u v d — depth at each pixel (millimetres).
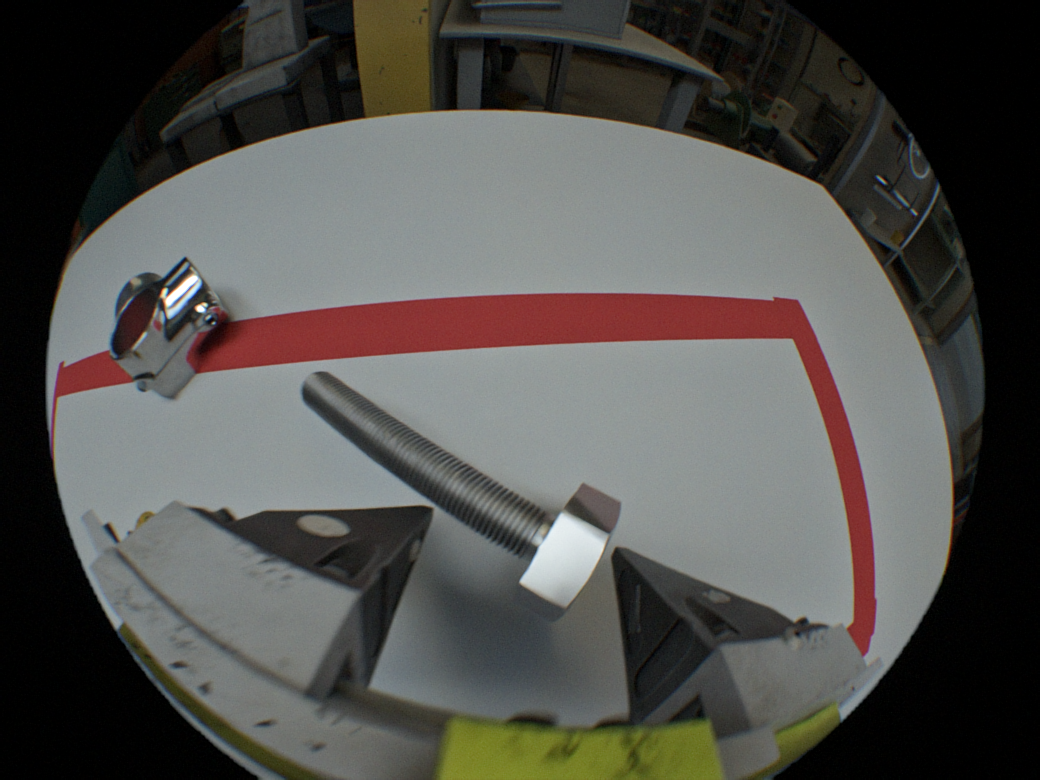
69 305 169
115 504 117
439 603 133
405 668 119
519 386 180
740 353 205
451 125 294
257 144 279
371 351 181
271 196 234
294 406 163
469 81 570
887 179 844
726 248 251
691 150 329
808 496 167
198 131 1979
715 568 148
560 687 120
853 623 127
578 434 172
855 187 994
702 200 279
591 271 219
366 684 55
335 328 185
